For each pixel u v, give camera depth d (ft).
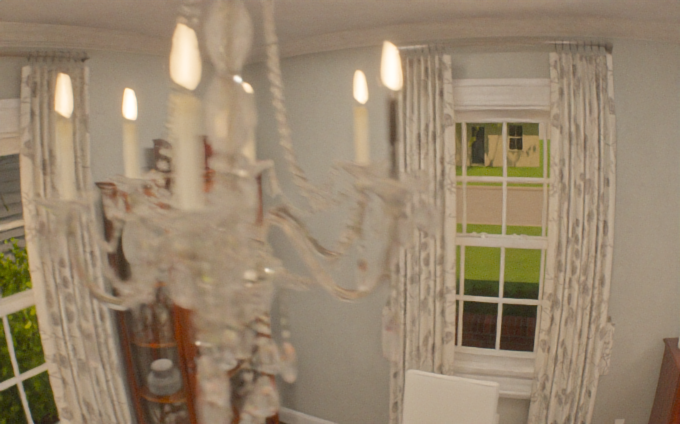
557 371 7.103
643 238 6.610
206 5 5.882
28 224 4.667
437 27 7.791
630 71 6.428
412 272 8.228
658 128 6.291
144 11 5.583
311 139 9.327
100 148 6.322
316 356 9.893
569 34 6.855
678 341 6.052
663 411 5.758
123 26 6.093
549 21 6.856
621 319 6.904
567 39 6.898
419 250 8.066
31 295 5.042
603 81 6.489
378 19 7.606
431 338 8.123
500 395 7.978
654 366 6.605
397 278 8.371
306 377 10.096
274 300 10.228
